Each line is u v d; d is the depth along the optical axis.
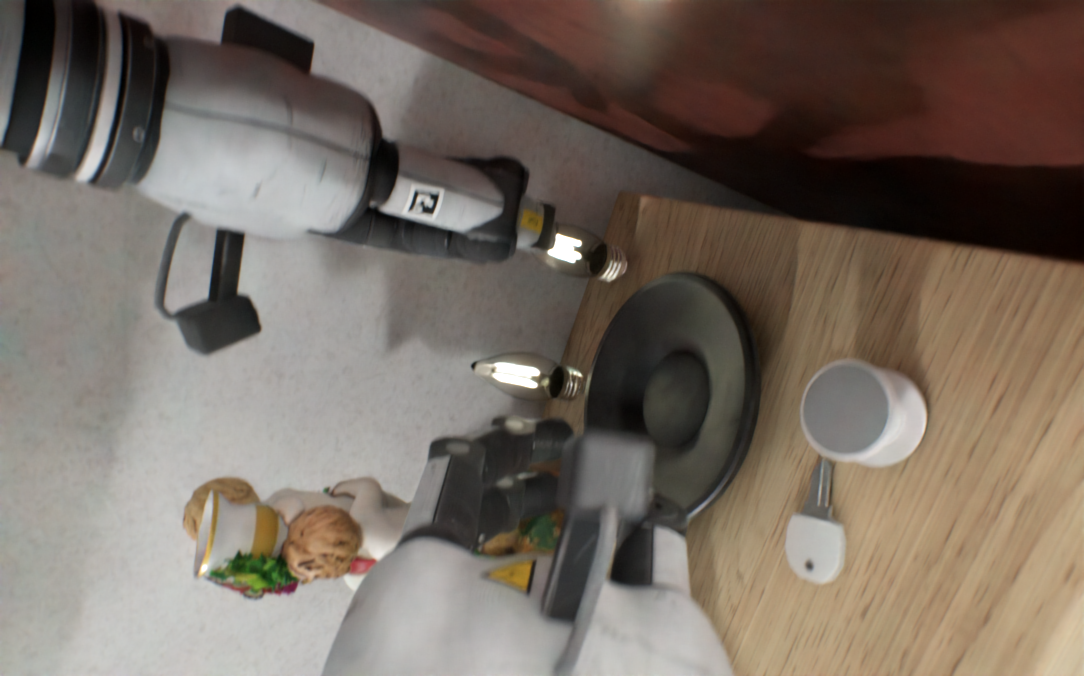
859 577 0.237
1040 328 0.201
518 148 0.432
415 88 0.392
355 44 0.370
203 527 0.320
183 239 0.365
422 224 0.306
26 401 0.358
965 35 0.153
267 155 0.199
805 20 0.172
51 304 0.349
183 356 0.385
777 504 0.277
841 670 0.236
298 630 0.478
